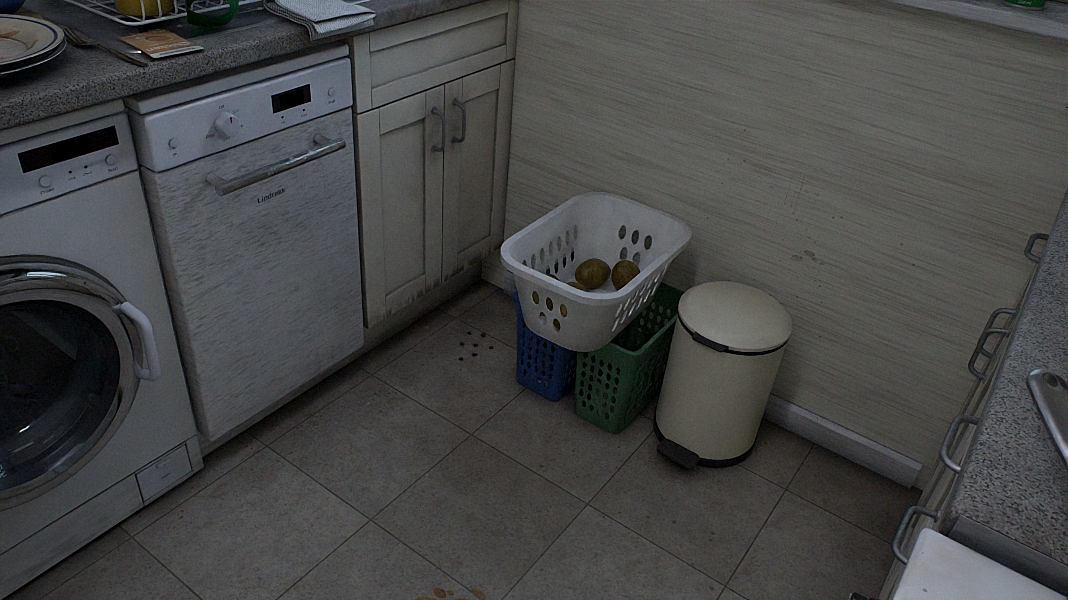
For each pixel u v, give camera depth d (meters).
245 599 1.501
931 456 1.814
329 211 1.692
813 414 1.945
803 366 1.912
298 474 1.760
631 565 1.630
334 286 1.799
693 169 1.860
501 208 2.243
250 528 1.633
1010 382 0.735
